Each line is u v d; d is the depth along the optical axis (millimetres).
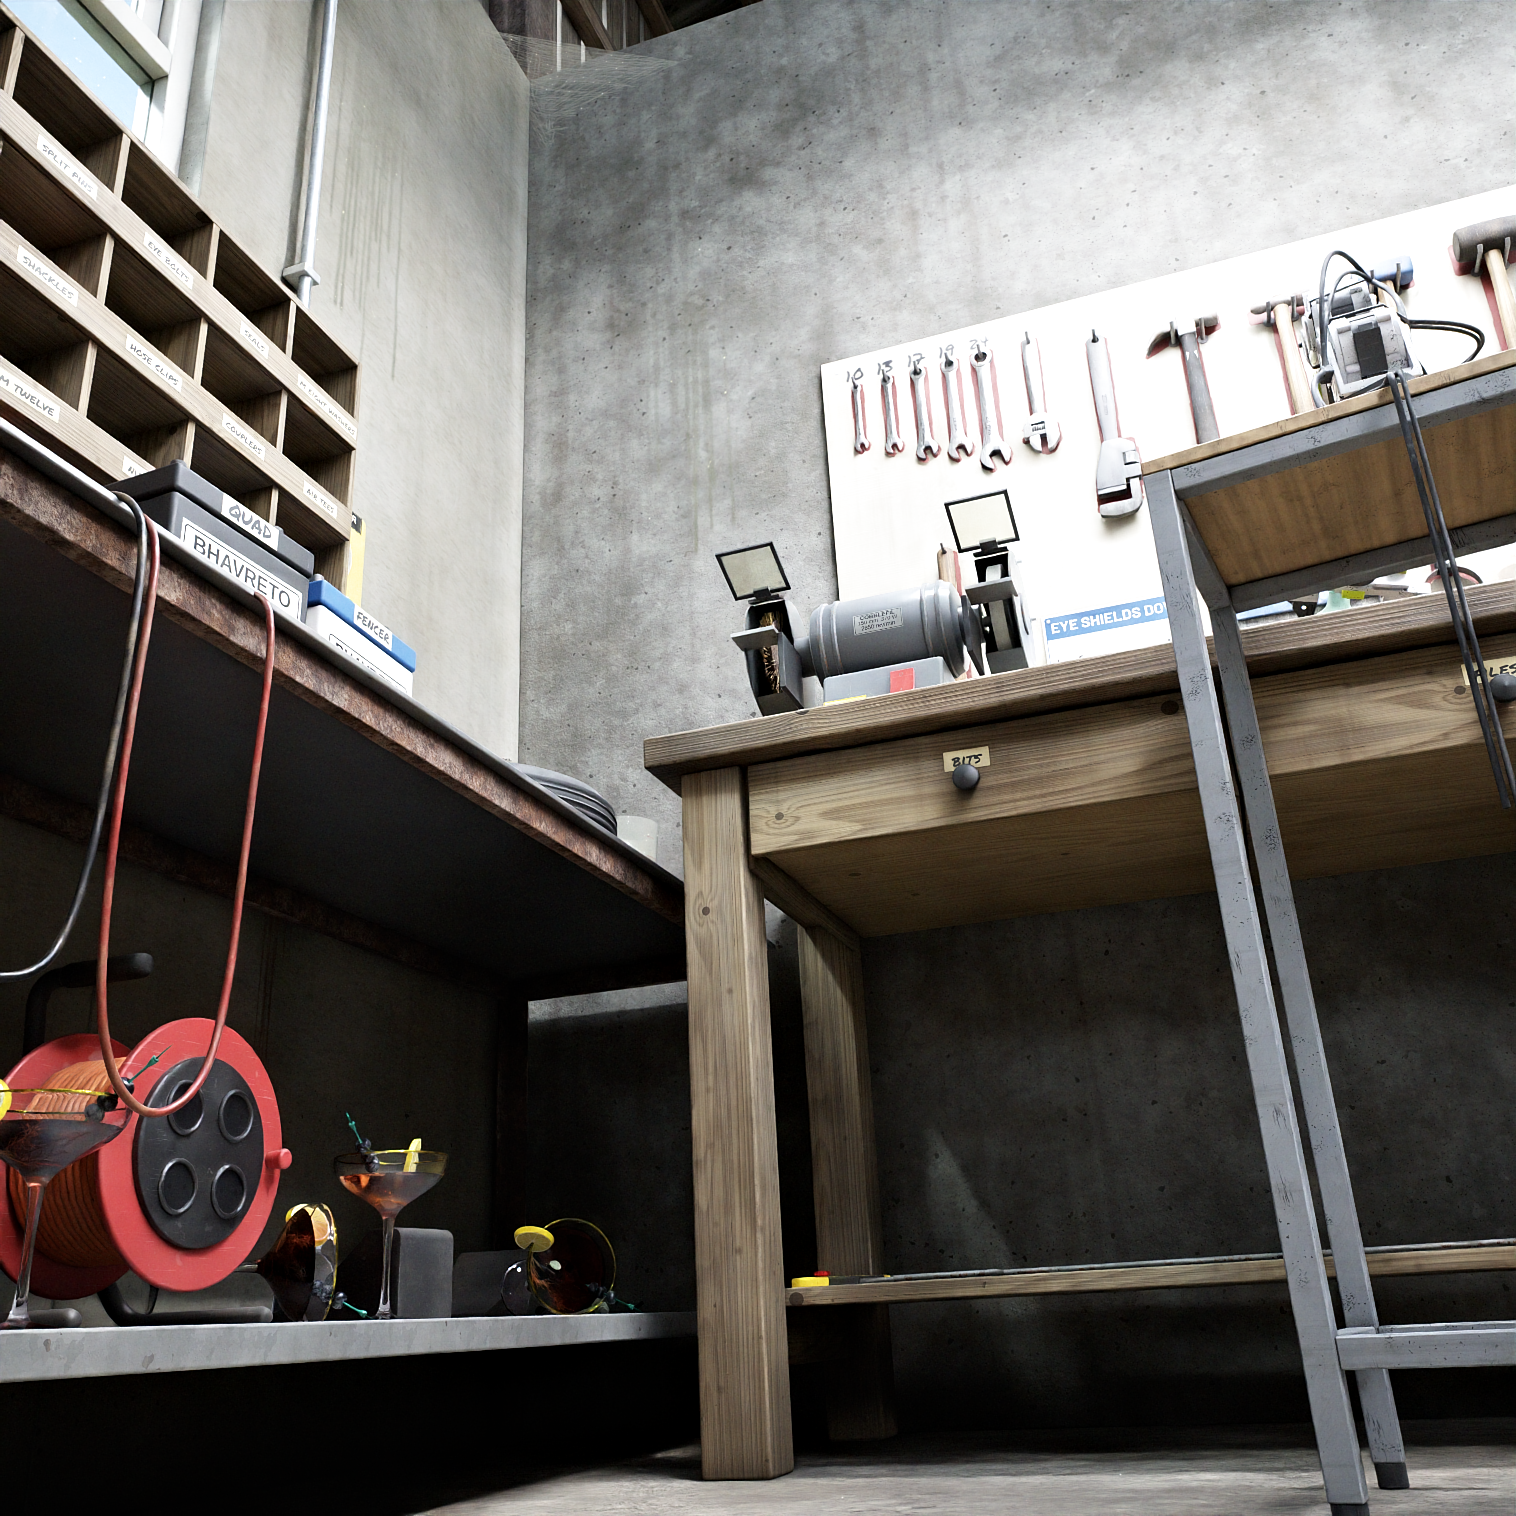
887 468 2682
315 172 2341
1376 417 1266
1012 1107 2215
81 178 1555
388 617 2397
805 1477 1573
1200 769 1240
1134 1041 2187
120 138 1650
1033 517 2540
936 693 1778
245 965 1897
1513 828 1920
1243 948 1175
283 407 1867
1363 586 1936
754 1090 1725
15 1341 871
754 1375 1604
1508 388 1217
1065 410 2595
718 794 1879
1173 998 2189
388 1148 2135
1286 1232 1092
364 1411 1974
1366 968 2111
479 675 2673
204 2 2266
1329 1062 2083
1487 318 2380
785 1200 2285
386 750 1520
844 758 1837
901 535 2621
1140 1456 1614
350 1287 1565
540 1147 2462
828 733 1811
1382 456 1347
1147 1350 2033
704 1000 1783
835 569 2667
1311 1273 1075
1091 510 2506
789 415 2828
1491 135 2518
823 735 1813
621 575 2832
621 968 2456
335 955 2092
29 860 1581
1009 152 2871
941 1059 2278
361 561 2198
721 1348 1627
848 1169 2141
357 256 2507
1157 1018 2187
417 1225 2173
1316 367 1722
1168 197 2703
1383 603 1626
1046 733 1755
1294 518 1446
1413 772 1693
